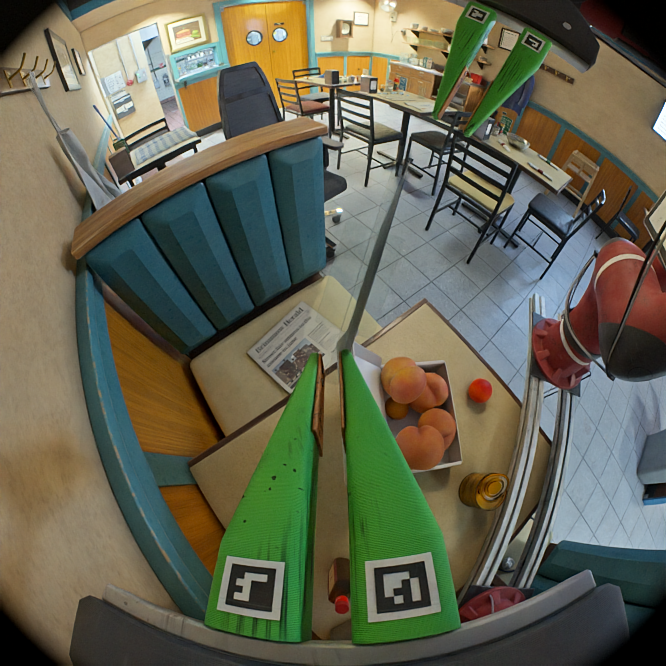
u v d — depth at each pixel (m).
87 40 0.806
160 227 0.505
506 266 1.729
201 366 0.905
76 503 0.170
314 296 1.035
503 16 0.057
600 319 0.274
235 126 1.191
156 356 0.736
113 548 0.173
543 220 1.392
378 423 0.073
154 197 0.441
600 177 1.801
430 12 1.802
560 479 0.408
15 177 0.215
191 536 0.325
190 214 0.530
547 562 0.482
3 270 0.184
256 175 0.567
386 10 2.092
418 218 1.945
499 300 1.581
